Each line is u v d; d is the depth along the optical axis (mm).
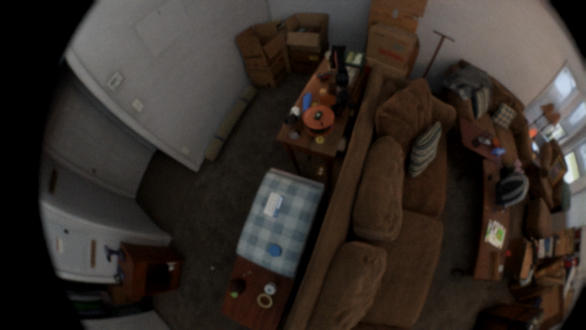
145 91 797
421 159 1041
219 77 1599
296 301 633
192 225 1523
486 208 1142
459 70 1349
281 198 940
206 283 1295
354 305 655
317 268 675
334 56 904
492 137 1149
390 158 862
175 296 1179
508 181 1005
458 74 1371
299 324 585
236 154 1830
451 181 1660
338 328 566
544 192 1103
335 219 754
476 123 1458
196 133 1591
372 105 1023
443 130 1412
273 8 1670
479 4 650
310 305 630
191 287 1255
